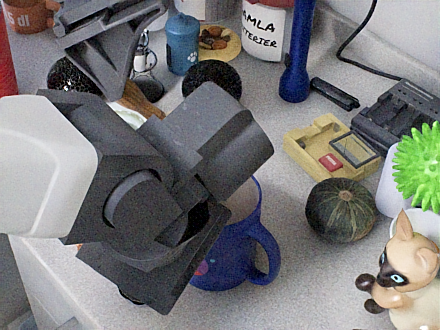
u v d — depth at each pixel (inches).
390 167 28.32
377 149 32.34
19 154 12.53
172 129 17.24
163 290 21.00
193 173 16.68
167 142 17.05
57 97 14.97
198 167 16.68
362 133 32.60
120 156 13.98
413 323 24.33
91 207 14.29
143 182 14.58
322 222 27.26
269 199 30.41
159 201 15.38
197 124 17.11
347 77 36.44
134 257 17.14
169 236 17.27
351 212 27.14
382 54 36.28
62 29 22.05
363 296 27.09
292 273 27.76
